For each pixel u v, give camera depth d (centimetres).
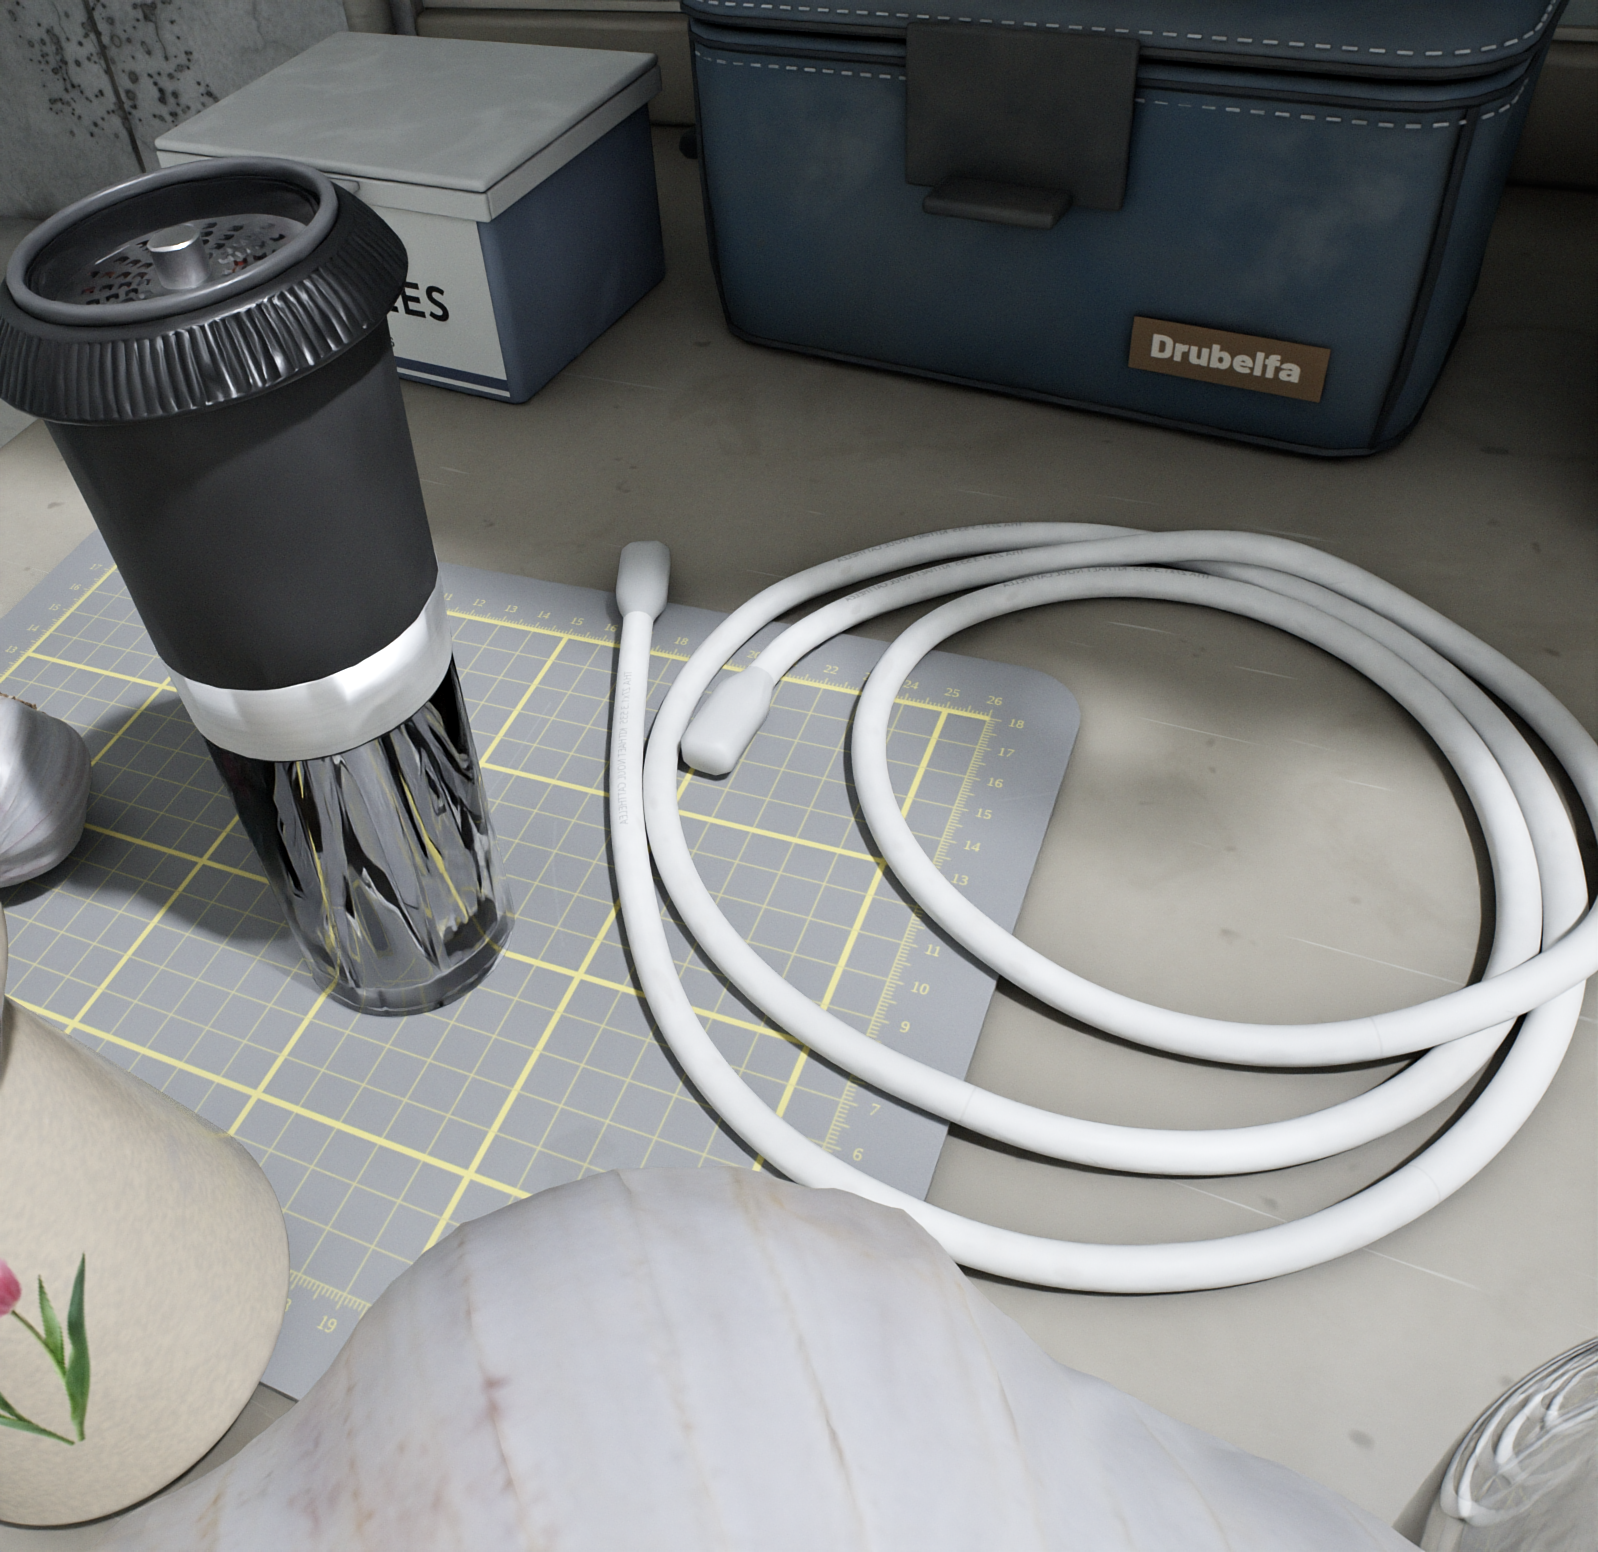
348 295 20.7
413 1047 30.5
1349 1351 23.5
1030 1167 26.7
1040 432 43.0
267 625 23.4
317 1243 27.6
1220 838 31.4
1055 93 36.7
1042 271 40.5
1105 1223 25.7
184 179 23.4
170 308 19.8
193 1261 23.1
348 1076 30.2
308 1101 30.0
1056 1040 28.5
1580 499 37.2
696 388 47.8
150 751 38.7
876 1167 26.9
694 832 33.6
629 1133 28.2
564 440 46.8
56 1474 22.6
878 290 44.4
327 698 24.7
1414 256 35.1
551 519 43.8
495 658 39.1
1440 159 33.6
